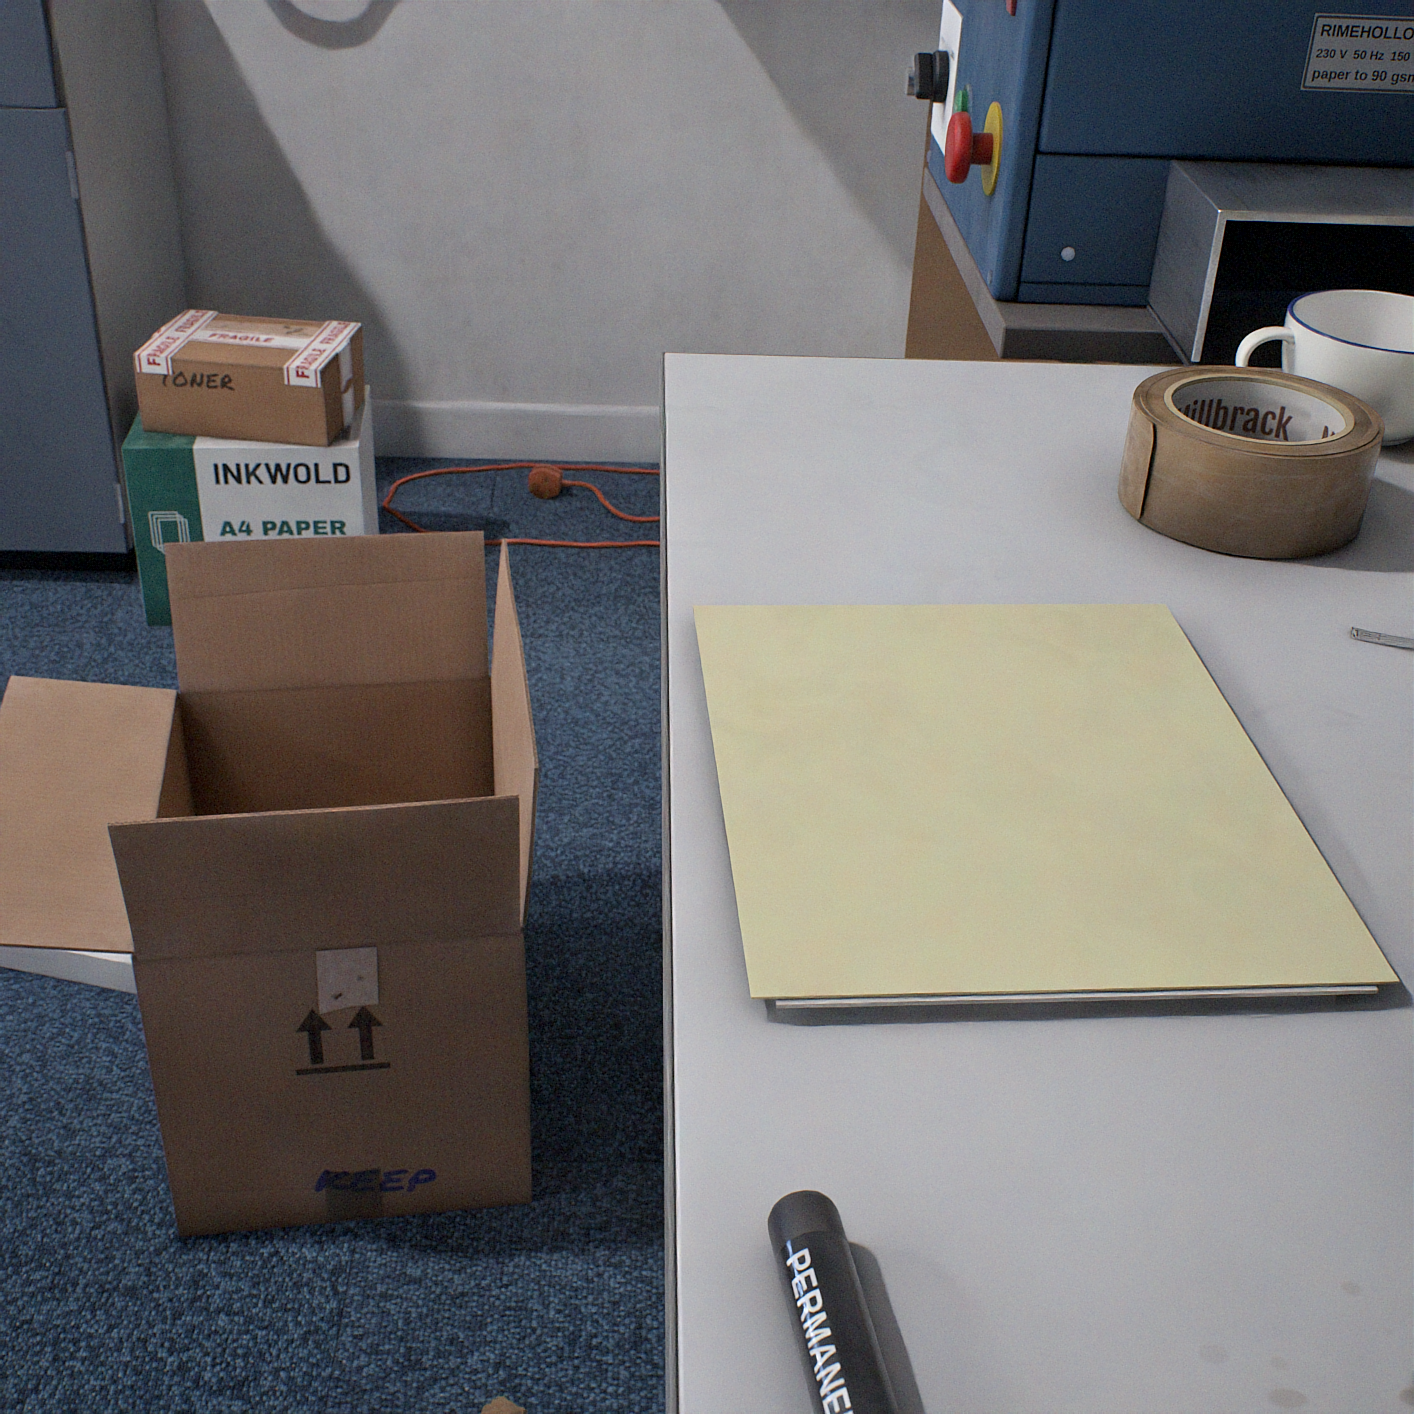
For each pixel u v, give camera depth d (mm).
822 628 684
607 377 2982
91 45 2334
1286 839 576
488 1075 1532
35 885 1453
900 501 804
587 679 2423
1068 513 800
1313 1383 405
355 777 1836
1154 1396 400
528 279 2891
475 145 2777
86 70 2316
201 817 1321
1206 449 752
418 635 1772
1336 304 913
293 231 2839
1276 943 530
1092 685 655
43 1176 1628
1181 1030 506
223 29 2677
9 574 2618
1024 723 631
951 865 557
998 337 1013
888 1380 386
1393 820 601
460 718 1819
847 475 826
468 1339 1494
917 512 795
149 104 2615
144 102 2589
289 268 2871
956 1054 494
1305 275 1061
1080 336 1003
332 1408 1431
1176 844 571
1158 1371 406
